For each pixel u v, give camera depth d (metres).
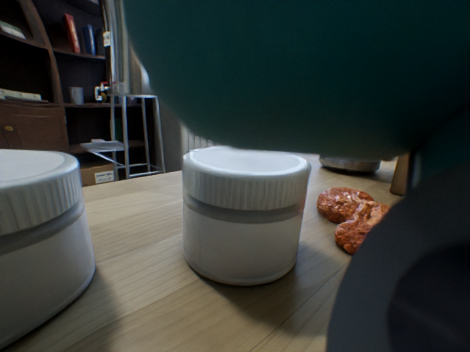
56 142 1.864
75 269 0.095
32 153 0.109
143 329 0.089
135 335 0.086
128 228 0.157
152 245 0.141
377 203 0.179
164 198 0.206
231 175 0.096
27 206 0.074
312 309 0.103
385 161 0.407
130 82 1.537
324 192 0.206
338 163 0.308
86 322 0.089
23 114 1.697
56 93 1.874
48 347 0.082
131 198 0.202
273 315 0.100
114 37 1.447
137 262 0.126
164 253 0.135
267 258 0.110
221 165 0.109
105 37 1.481
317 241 0.156
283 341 0.088
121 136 2.473
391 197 0.242
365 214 0.161
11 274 0.076
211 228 0.106
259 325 0.095
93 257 0.114
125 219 0.168
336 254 0.144
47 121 1.787
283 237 0.110
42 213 0.079
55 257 0.086
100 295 0.102
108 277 0.113
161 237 0.150
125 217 0.170
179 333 0.089
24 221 0.075
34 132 1.753
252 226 0.102
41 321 0.087
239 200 0.098
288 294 0.111
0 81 1.853
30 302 0.082
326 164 0.322
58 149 1.887
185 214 0.119
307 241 0.155
